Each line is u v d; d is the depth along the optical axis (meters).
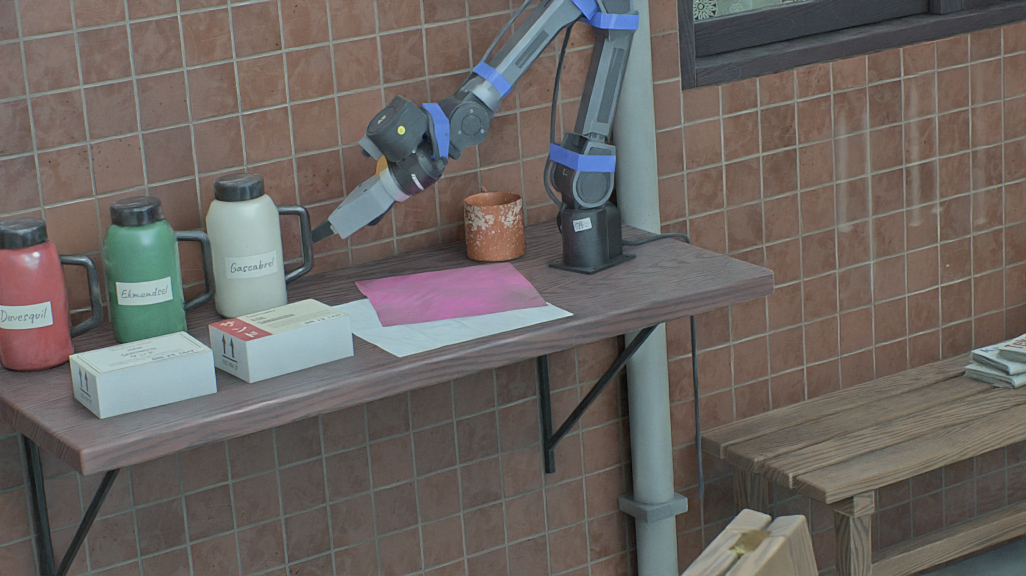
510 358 2.991
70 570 3.231
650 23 3.569
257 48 3.220
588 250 3.248
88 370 2.800
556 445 3.638
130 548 3.274
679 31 3.619
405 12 3.334
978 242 4.038
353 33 3.296
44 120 3.075
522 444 3.602
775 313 3.823
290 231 3.307
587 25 3.507
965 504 4.154
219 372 2.935
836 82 3.792
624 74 3.219
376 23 3.313
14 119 3.052
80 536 3.052
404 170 3.137
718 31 3.738
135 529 3.272
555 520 3.667
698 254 3.298
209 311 3.195
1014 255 4.092
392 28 3.328
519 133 3.481
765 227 3.774
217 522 3.341
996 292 4.087
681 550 3.820
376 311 3.128
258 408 2.807
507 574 3.638
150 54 3.137
